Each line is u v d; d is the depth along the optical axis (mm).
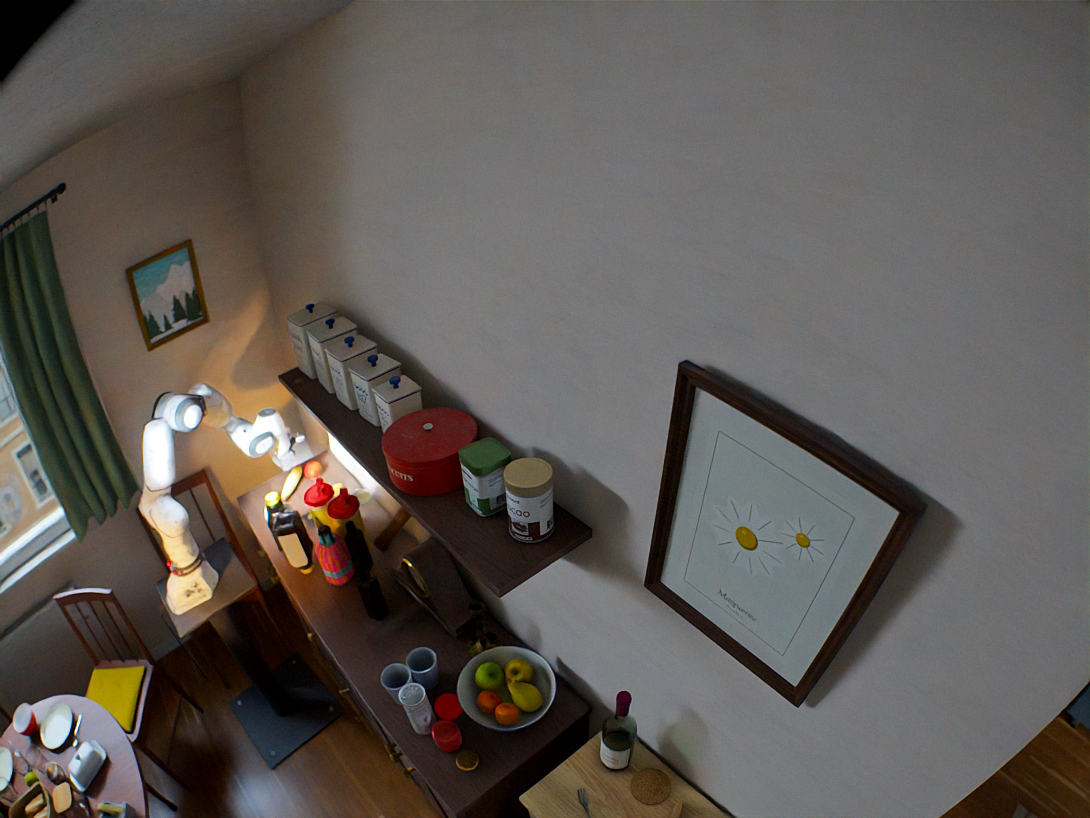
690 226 605
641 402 822
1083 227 285
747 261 578
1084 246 294
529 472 992
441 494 1146
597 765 1320
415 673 1426
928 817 746
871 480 564
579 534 1068
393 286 1207
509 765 1345
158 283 1641
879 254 461
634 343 773
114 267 1460
